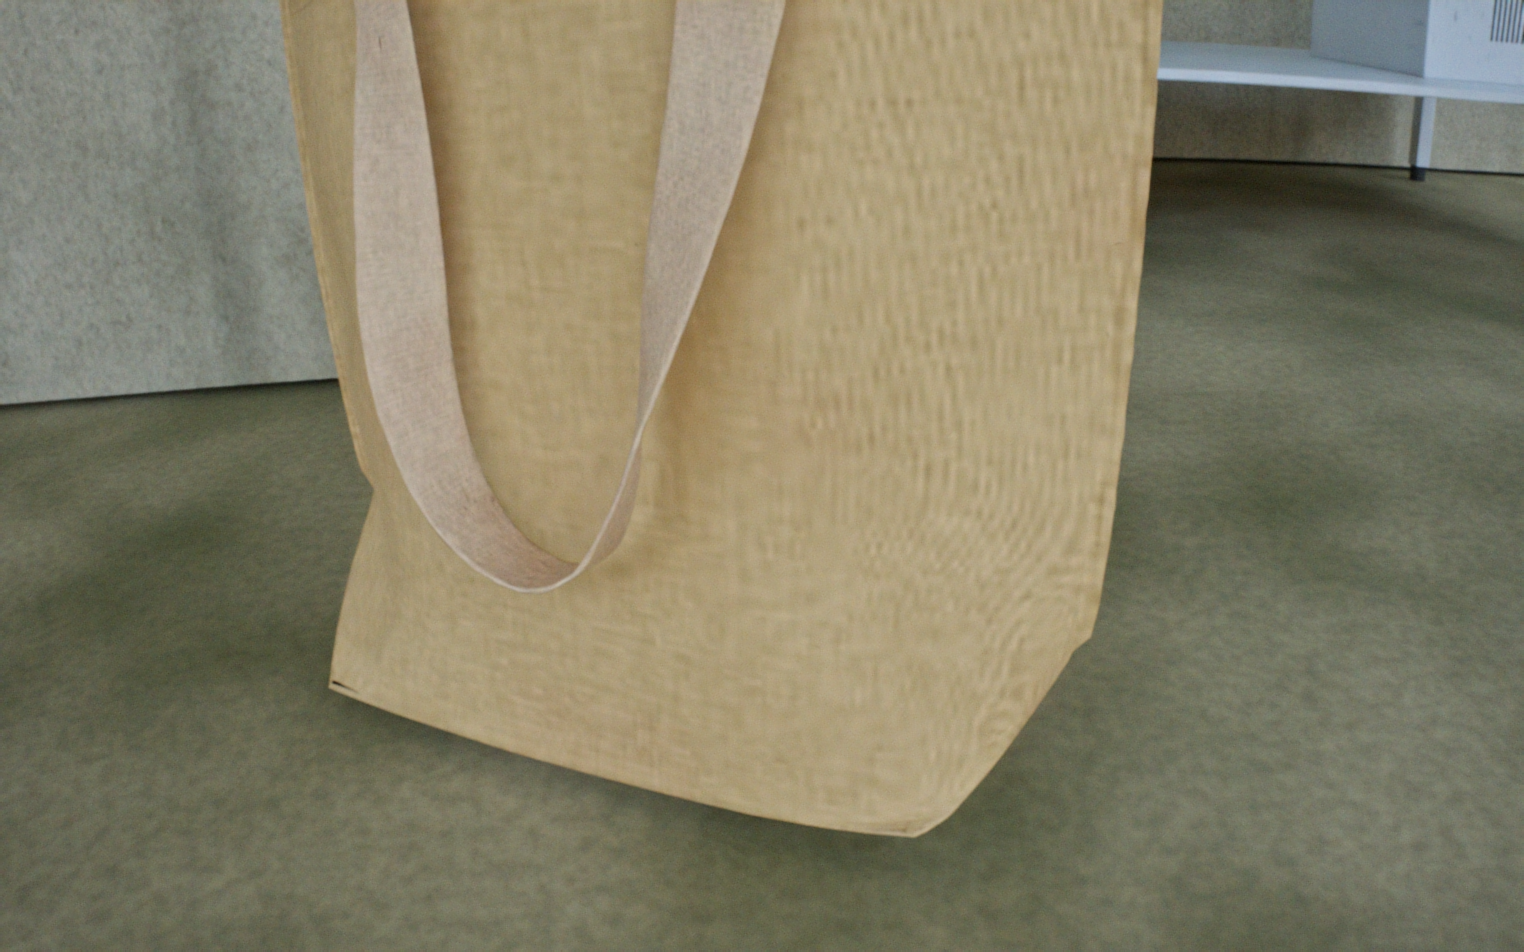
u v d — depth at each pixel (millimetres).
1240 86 1913
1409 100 1903
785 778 415
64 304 949
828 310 349
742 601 398
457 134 382
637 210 355
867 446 371
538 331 397
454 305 411
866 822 409
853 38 311
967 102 323
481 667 468
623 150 348
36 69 856
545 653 449
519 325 400
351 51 397
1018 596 390
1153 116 326
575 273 378
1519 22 1167
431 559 465
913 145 328
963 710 396
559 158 362
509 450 426
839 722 403
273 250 931
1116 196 340
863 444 371
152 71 861
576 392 399
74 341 965
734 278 349
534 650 452
